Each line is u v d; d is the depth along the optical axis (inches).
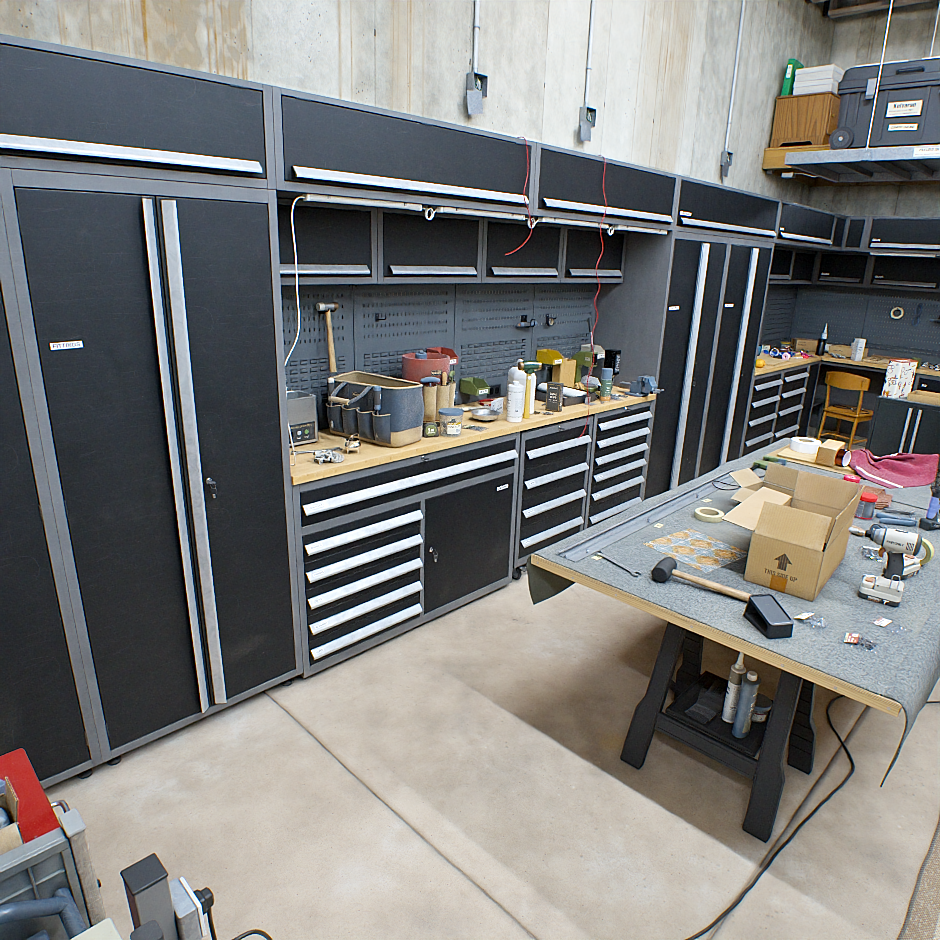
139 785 88.72
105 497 81.11
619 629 131.80
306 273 105.67
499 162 113.47
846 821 86.69
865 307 261.58
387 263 117.65
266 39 103.00
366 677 114.11
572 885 76.86
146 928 33.84
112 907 71.59
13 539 74.83
